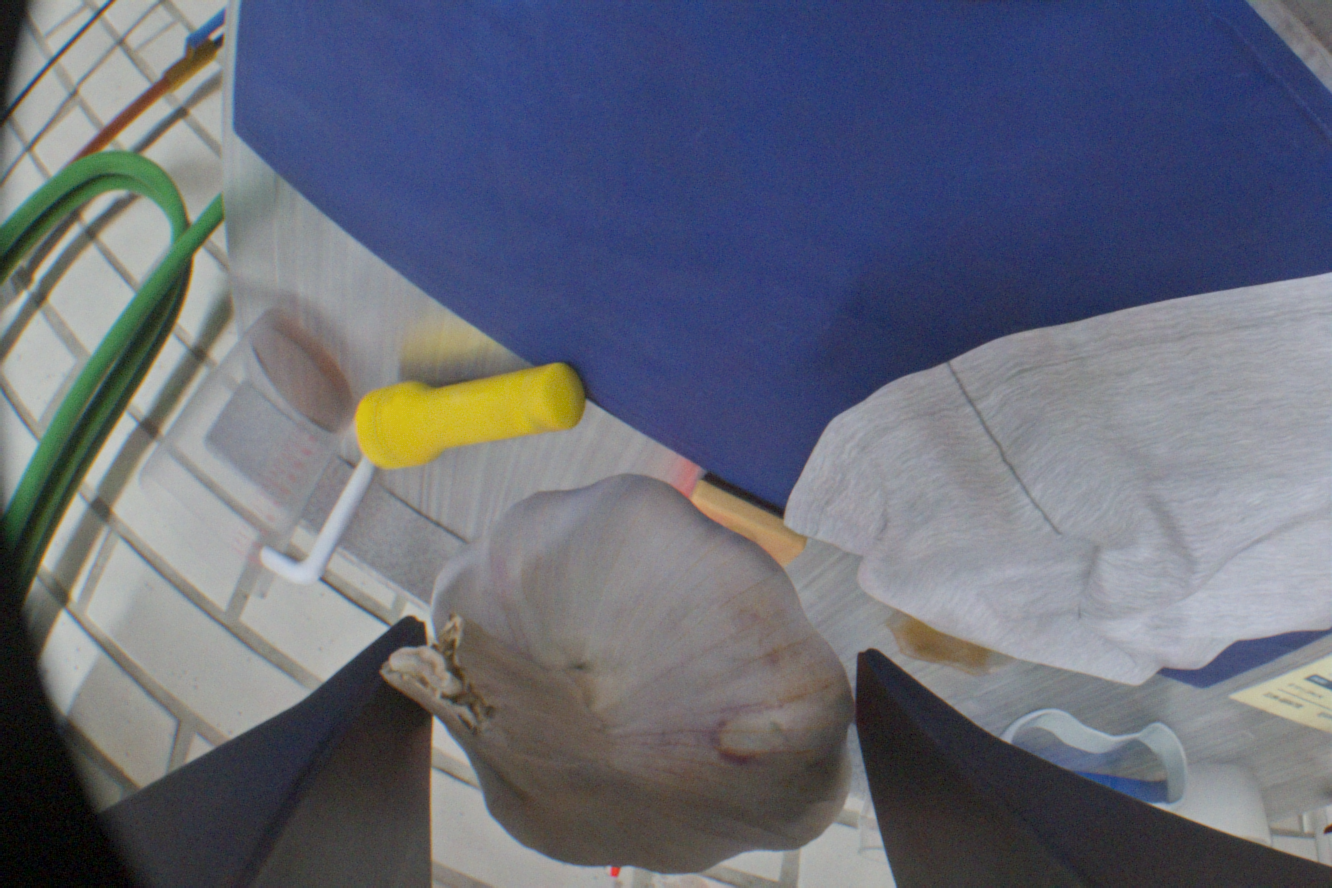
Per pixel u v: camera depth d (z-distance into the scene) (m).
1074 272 0.276
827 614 0.432
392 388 0.273
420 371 0.288
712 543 0.083
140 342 0.185
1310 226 0.269
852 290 0.275
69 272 0.152
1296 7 0.951
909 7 0.210
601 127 0.222
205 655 0.190
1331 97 0.238
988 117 0.236
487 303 0.264
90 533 0.132
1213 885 0.053
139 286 0.220
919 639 0.452
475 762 0.058
